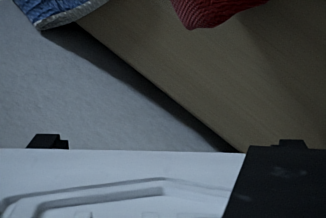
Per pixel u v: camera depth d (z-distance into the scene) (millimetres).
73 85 549
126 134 542
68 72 556
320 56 511
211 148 572
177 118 577
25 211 109
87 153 140
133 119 555
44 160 135
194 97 555
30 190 118
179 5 481
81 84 554
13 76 528
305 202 98
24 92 523
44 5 564
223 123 554
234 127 552
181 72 551
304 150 141
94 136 526
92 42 589
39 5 565
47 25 569
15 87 523
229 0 463
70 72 557
